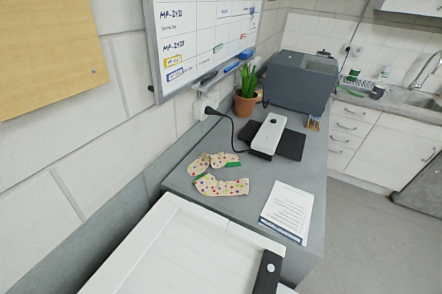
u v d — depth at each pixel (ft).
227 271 1.593
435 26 5.218
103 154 1.608
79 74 1.129
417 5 4.430
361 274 4.613
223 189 2.464
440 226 5.836
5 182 1.072
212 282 1.525
